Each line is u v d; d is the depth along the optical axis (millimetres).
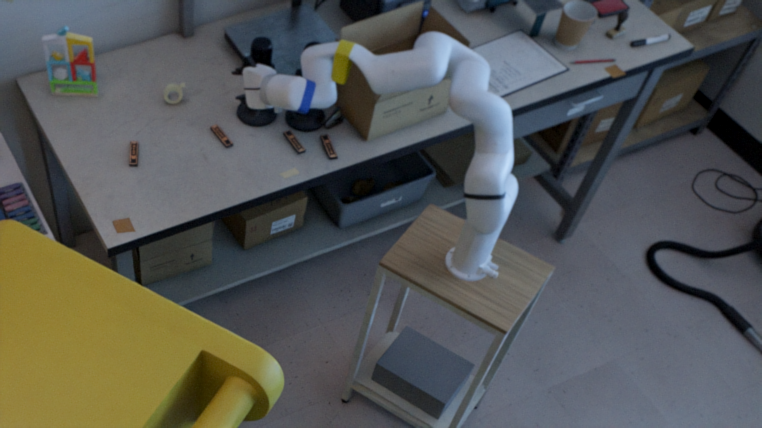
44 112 2461
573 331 3172
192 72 2554
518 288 2322
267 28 2590
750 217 3472
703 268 3331
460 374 2770
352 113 2406
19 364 1511
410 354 2812
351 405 3004
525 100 2488
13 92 2594
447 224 2445
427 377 2764
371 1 2536
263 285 3288
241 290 3275
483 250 2252
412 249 2395
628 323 3191
